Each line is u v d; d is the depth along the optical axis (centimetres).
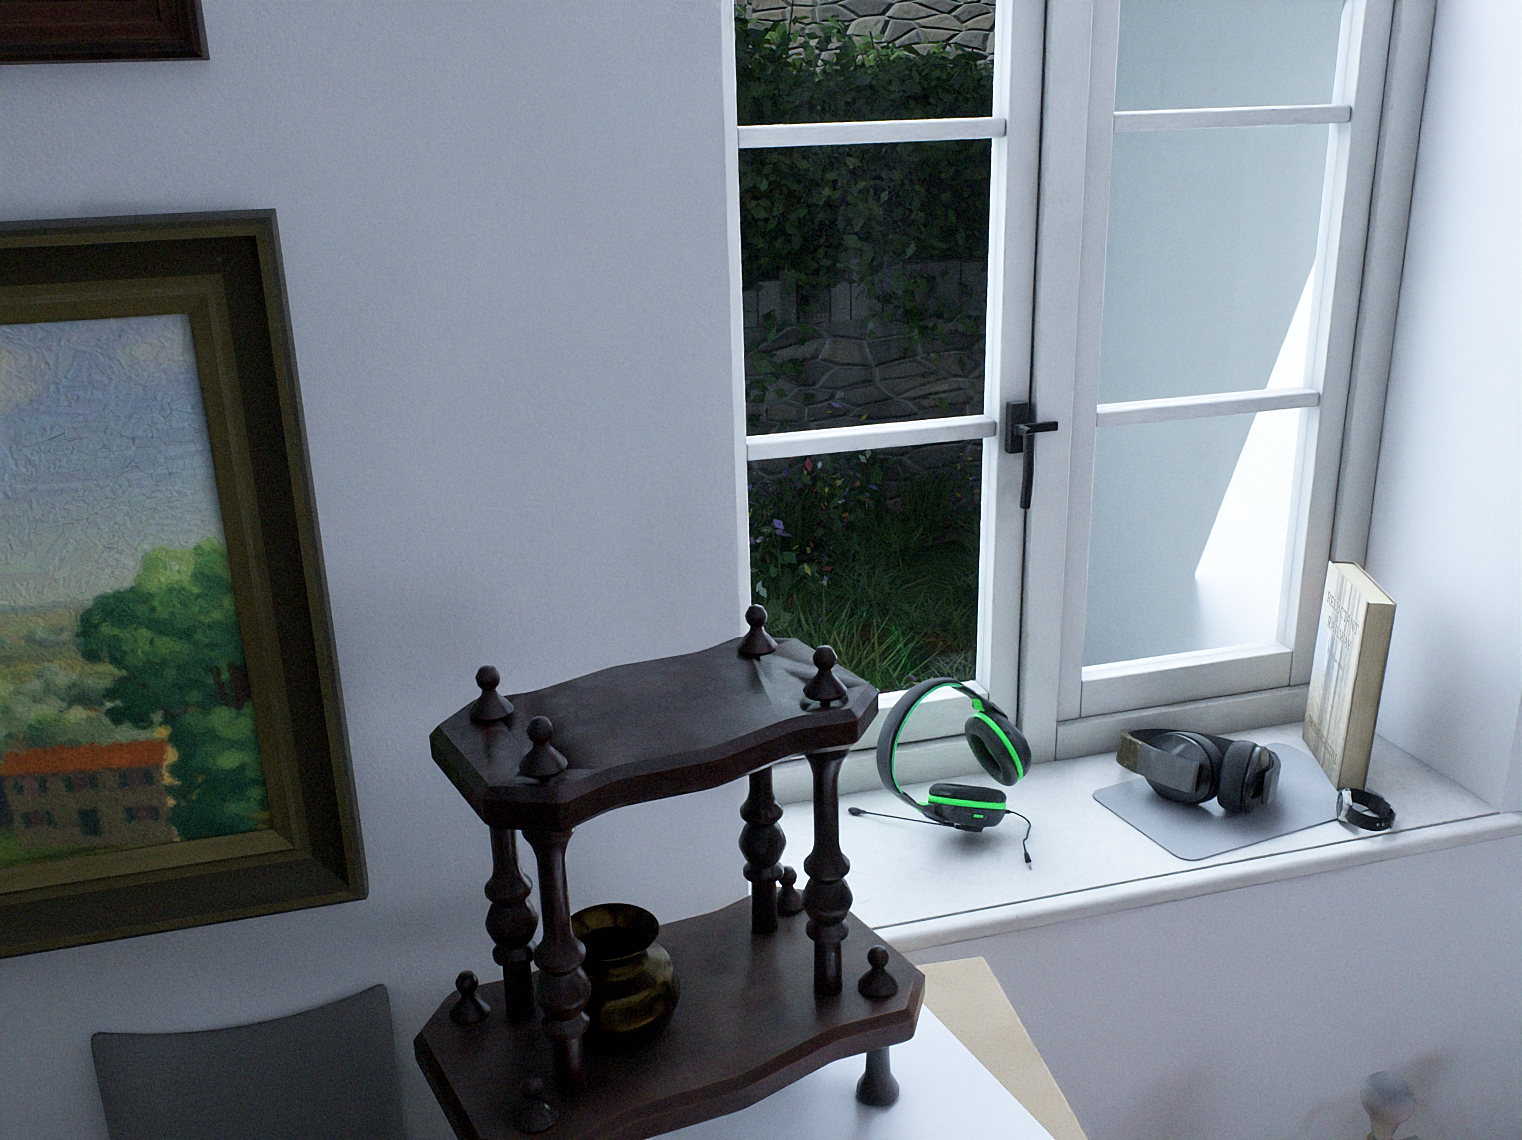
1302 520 195.8
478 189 121.4
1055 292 171.8
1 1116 137.0
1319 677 192.2
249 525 122.2
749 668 116.6
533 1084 104.7
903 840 175.3
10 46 105.7
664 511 135.4
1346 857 170.2
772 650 119.2
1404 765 190.5
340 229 119.4
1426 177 178.3
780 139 158.6
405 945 142.8
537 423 129.3
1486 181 169.0
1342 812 175.0
